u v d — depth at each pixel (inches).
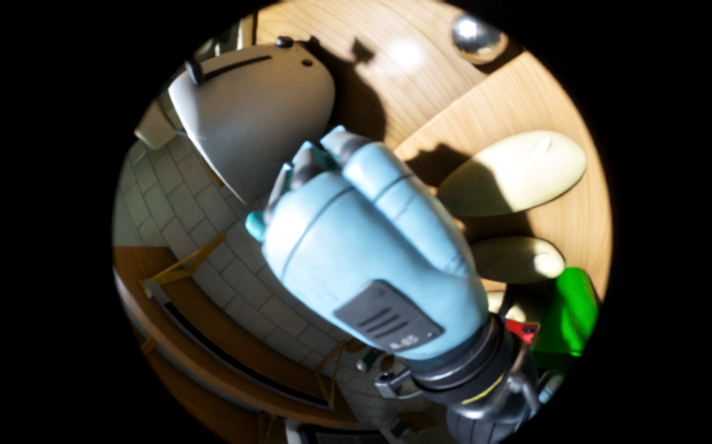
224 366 6.05
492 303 6.65
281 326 14.34
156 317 3.69
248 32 3.24
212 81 2.29
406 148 5.72
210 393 7.53
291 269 2.35
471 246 6.18
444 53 2.40
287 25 3.07
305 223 2.00
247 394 5.49
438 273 1.99
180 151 9.02
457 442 13.78
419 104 4.50
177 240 9.32
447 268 1.98
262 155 6.01
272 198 2.72
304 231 2.02
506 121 2.51
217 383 4.63
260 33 3.67
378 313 2.06
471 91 2.59
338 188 1.97
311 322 16.17
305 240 2.05
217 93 2.54
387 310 2.00
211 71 2.06
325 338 16.69
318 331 16.39
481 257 5.46
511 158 2.50
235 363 6.86
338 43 3.61
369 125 6.76
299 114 5.35
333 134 2.85
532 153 1.99
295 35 3.63
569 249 2.70
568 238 2.62
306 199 1.97
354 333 2.61
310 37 3.62
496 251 4.83
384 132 6.58
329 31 3.14
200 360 4.74
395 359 22.03
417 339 1.99
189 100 2.07
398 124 5.79
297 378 11.43
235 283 12.49
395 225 2.02
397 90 4.51
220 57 2.14
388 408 20.50
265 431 7.88
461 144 4.08
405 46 2.81
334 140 2.55
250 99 3.34
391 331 2.10
